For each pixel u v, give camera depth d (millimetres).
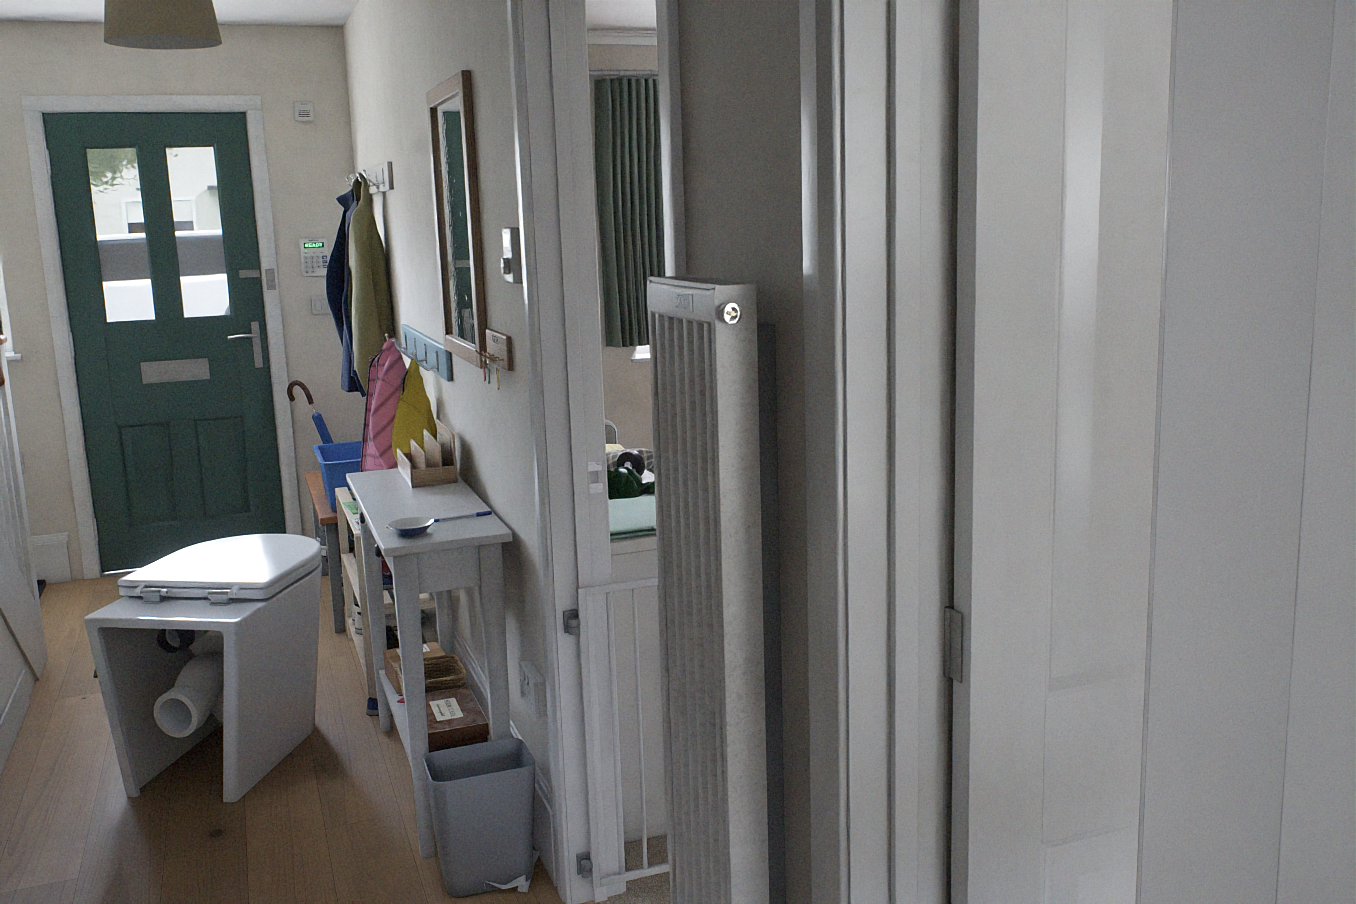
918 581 1311
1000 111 1216
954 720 1359
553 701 2644
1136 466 1357
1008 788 1364
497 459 3038
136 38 2932
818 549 1317
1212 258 259
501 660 2920
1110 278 1302
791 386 1381
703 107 1547
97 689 4099
